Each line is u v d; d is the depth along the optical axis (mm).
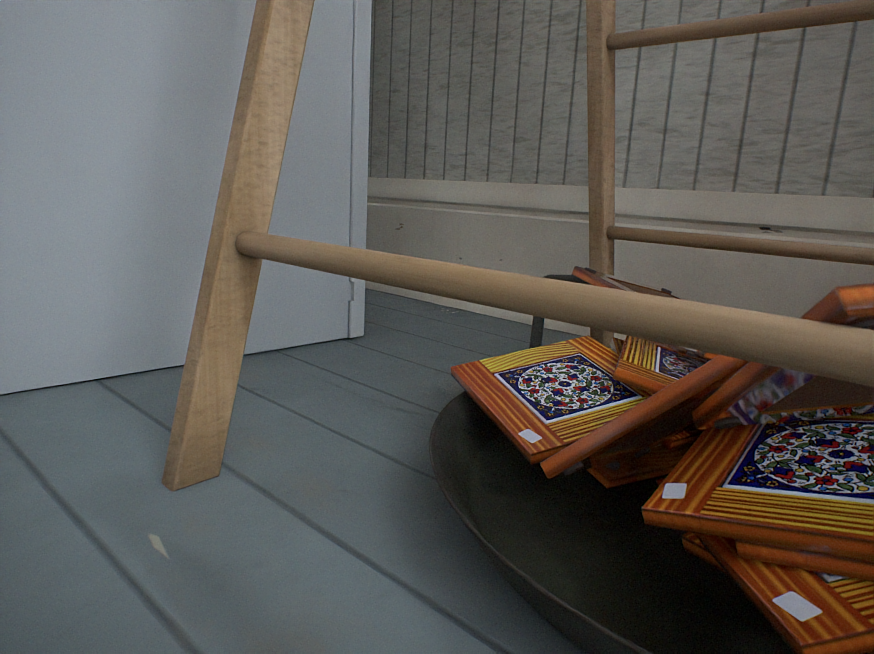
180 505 319
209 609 244
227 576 265
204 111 517
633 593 262
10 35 417
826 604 191
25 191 440
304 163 593
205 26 505
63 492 326
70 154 455
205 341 330
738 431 283
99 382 498
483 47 837
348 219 642
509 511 325
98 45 454
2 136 425
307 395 494
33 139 438
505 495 343
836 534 194
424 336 710
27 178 440
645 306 180
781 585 204
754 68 618
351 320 667
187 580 261
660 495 244
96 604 243
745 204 628
